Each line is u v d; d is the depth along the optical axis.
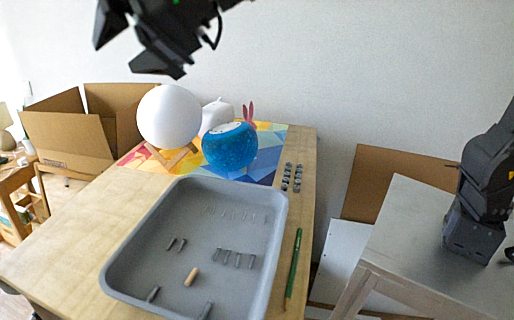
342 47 0.732
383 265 0.338
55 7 0.966
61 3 0.948
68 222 0.479
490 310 0.238
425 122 0.739
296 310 0.323
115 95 1.077
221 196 0.535
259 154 0.690
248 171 0.620
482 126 0.656
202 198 0.534
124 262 0.380
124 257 0.380
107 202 0.533
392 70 0.707
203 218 0.483
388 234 0.389
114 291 0.316
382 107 0.775
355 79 0.766
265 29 0.785
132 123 0.827
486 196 0.266
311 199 0.525
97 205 0.524
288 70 0.828
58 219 0.486
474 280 0.285
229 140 0.544
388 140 0.819
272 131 0.817
